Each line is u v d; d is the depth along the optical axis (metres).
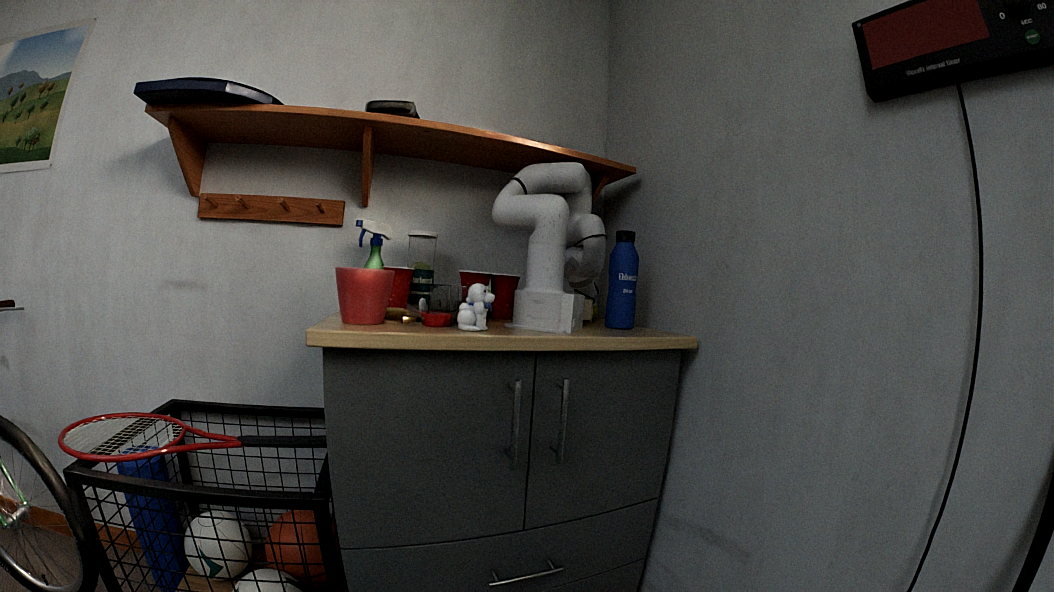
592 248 0.929
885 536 0.356
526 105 1.091
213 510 0.772
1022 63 0.161
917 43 0.290
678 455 0.831
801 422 0.544
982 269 0.265
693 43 0.798
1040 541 0.125
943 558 0.260
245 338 0.818
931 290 0.350
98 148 0.558
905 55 0.313
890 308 0.411
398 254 0.978
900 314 0.396
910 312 0.381
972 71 0.232
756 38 0.614
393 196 0.959
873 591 0.342
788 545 0.515
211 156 0.733
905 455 0.360
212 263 0.765
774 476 0.578
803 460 0.527
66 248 0.538
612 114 1.181
